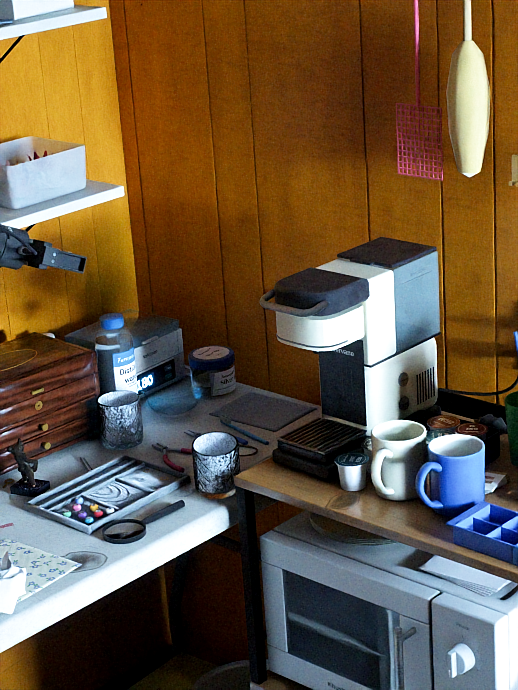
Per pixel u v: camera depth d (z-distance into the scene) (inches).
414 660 88.68
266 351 111.64
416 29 92.04
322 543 93.19
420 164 94.90
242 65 104.82
